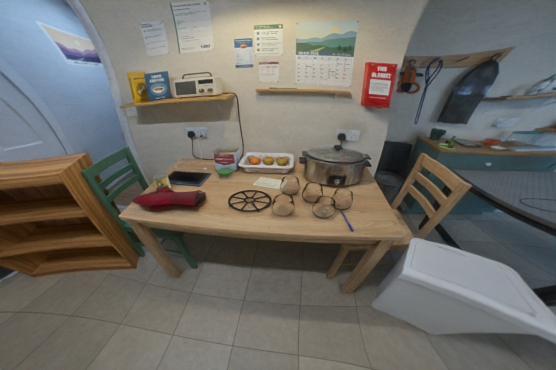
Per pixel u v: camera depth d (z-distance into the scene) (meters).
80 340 0.948
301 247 1.606
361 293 1.184
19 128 1.341
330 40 0.936
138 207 0.985
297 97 1.184
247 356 0.873
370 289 1.204
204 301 1.174
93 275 1.295
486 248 1.423
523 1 1.144
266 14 0.891
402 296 0.862
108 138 2.377
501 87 1.373
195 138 1.448
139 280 1.293
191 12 0.916
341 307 1.106
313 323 1.023
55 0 1.658
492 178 1.173
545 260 1.339
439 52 1.282
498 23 1.187
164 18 0.946
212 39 0.999
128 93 1.263
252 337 0.958
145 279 1.306
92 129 2.095
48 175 0.812
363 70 1.017
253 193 1.085
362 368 0.830
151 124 1.410
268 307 1.139
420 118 1.619
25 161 0.996
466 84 1.327
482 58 1.269
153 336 0.951
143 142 1.518
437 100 1.490
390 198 1.594
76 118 1.858
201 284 1.299
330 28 0.898
